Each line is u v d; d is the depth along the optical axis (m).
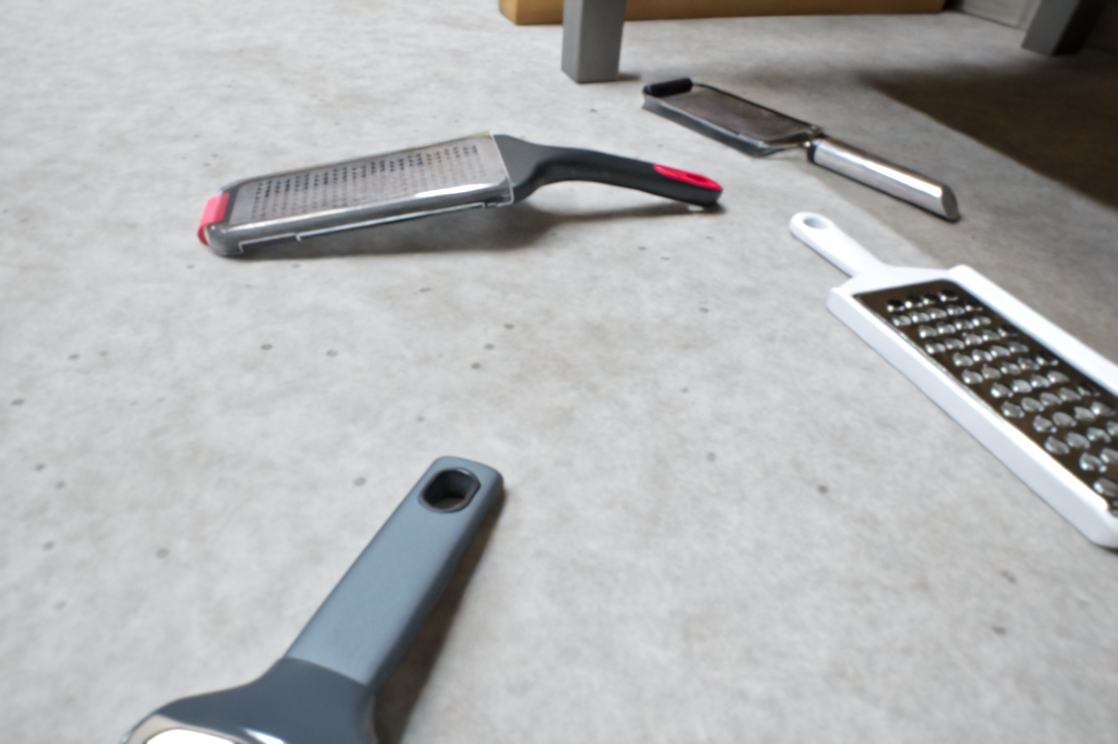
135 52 0.712
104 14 0.823
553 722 0.214
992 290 0.391
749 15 0.916
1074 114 0.678
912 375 0.344
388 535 0.239
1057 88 0.742
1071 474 0.288
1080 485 0.284
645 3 0.865
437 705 0.216
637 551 0.263
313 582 0.248
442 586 0.228
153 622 0.233
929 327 0.367
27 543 0.254
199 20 0.813
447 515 0.250
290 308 0.375
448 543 0.240
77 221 0.438
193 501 0.273
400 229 0.446
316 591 0.245
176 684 0.217
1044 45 0.841
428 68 0.698
